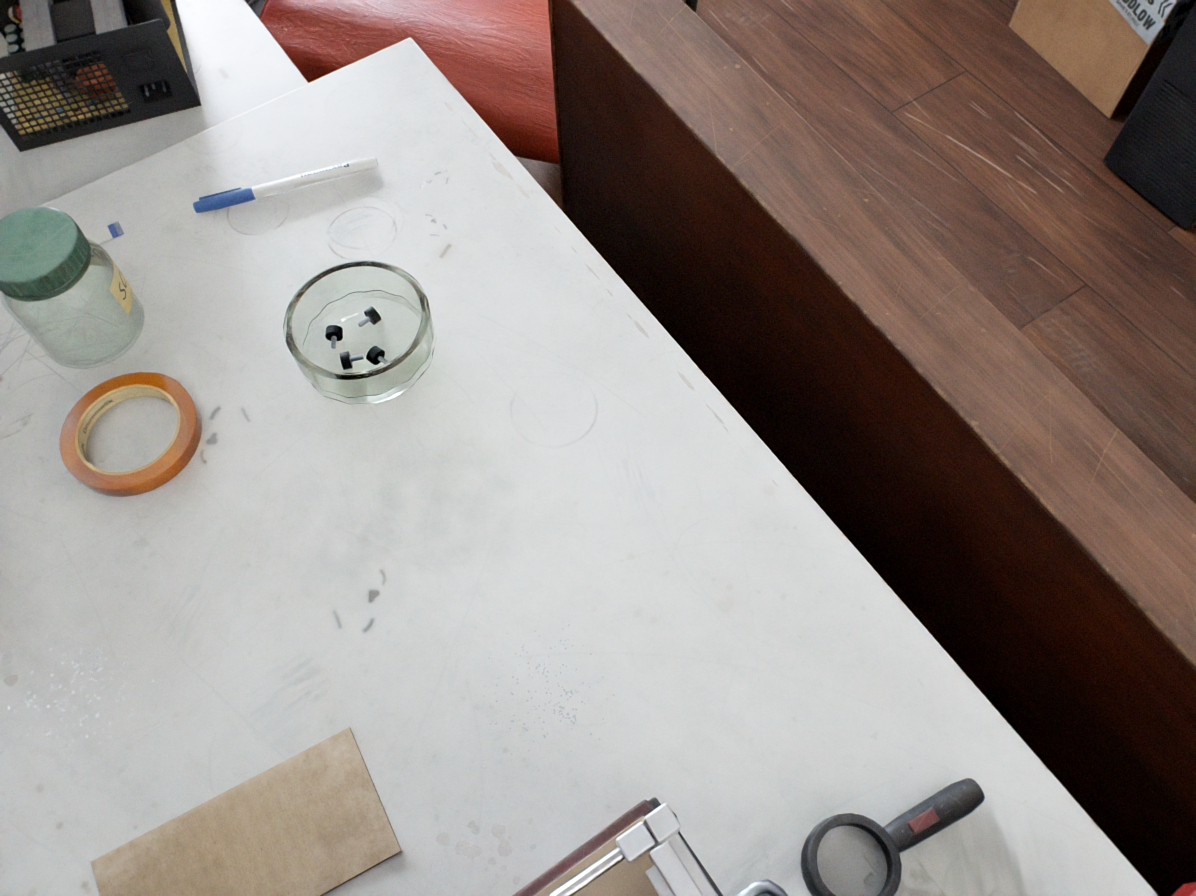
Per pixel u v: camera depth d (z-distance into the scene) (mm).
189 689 584
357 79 820
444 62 1215
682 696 580
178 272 728
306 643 597
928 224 1705
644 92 760
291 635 599
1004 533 633
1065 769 715
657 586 611
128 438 664
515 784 557
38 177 800
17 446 662
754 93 739
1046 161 1770
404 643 596
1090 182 1746
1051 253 1673
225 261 733
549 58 1200
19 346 699
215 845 540
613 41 766
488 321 705
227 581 616
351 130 793
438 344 697
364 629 600
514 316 707
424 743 568
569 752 565
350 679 586
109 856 539
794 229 678
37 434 666
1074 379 1557
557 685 583
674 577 614
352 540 628
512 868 537
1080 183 1745
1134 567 561
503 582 614
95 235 743
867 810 549
